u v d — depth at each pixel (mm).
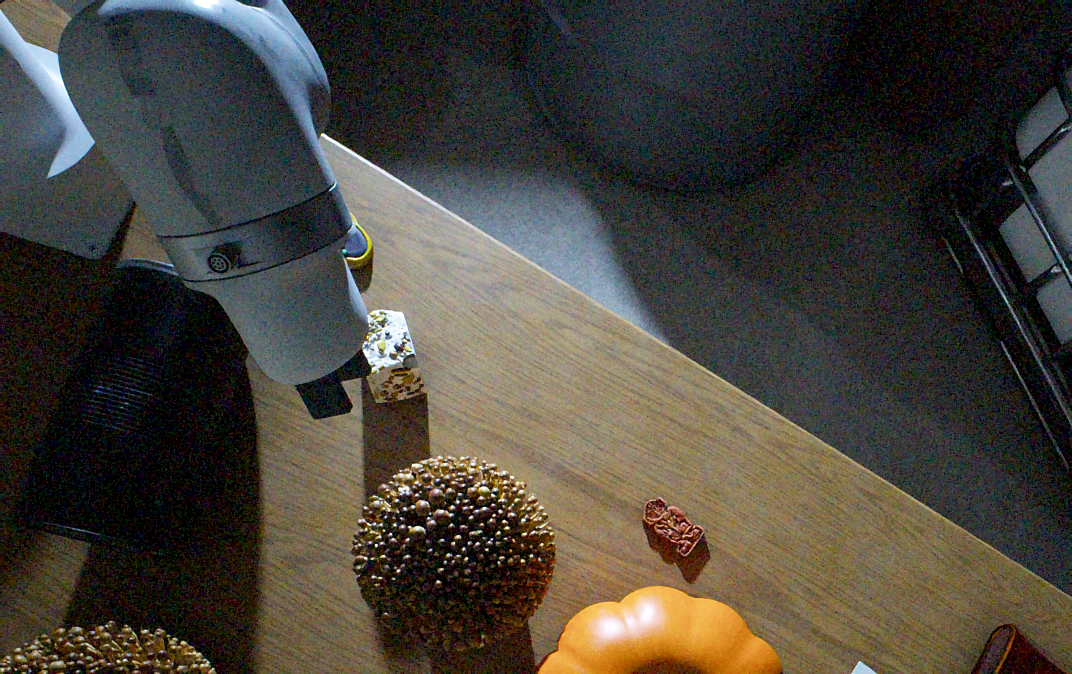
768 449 773
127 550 508
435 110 1363
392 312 585
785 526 767
